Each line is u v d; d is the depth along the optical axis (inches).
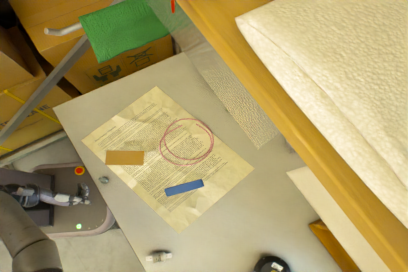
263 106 5.89
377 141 4.28
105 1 40.04
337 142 5.15
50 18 39.03
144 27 25.78
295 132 5.33
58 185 52.92
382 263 13.05
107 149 33.04
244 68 5.70
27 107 42.74
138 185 31.88
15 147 59.08
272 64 5.53
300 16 5.18
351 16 5.16
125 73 53.10
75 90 61.16
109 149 33.04
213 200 31.53
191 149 33.20
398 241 4.76
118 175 32.18
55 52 39.04
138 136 33.56
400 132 4.37
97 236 59.42
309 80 5.50
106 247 58.82
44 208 49.20
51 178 52.58
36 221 46.33
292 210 31.35
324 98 5.40
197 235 30.44
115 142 33.30
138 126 33.92
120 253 58.52
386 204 4.80
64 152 64.57
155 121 34.13
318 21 5.10
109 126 33.86
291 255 29.98
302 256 29.97
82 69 45.60
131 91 35.25
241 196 31.72
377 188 4.89
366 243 13.30
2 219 22.13
